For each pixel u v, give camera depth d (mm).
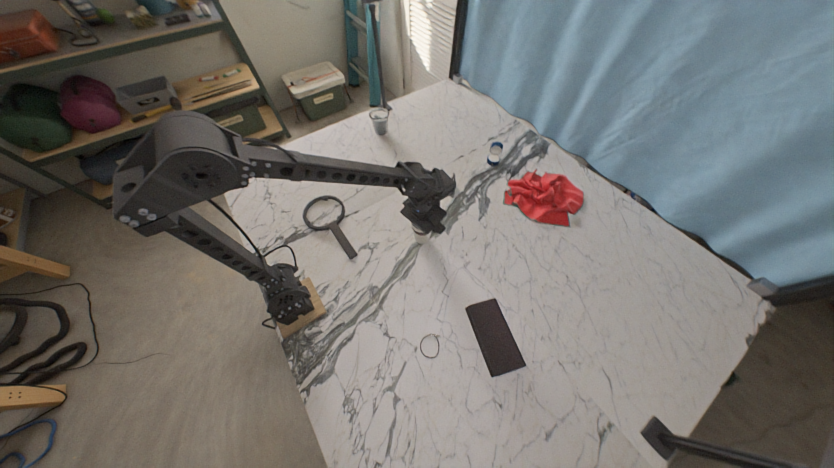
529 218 895
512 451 569
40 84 1548
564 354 671
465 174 1012
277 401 1227
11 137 1363
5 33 1166
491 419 599
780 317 1416
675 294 753
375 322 717
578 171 1016
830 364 1293
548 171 1017
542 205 923
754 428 1161
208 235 373
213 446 1140
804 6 507
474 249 836
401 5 1809
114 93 1751
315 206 933
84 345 1344
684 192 810
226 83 1860
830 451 354
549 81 1002
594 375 645
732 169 691
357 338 695
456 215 908
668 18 664
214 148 276
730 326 705
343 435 586
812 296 657
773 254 721
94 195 1784
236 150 315
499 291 761
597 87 863
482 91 1297
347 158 1064
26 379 1282
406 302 746
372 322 717
